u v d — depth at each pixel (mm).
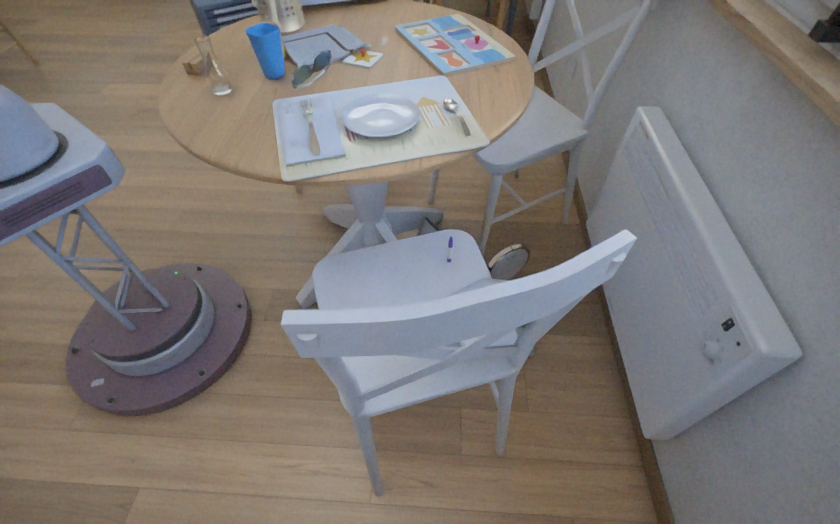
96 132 2140
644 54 1233
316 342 415
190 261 1583
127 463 1128
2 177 781
